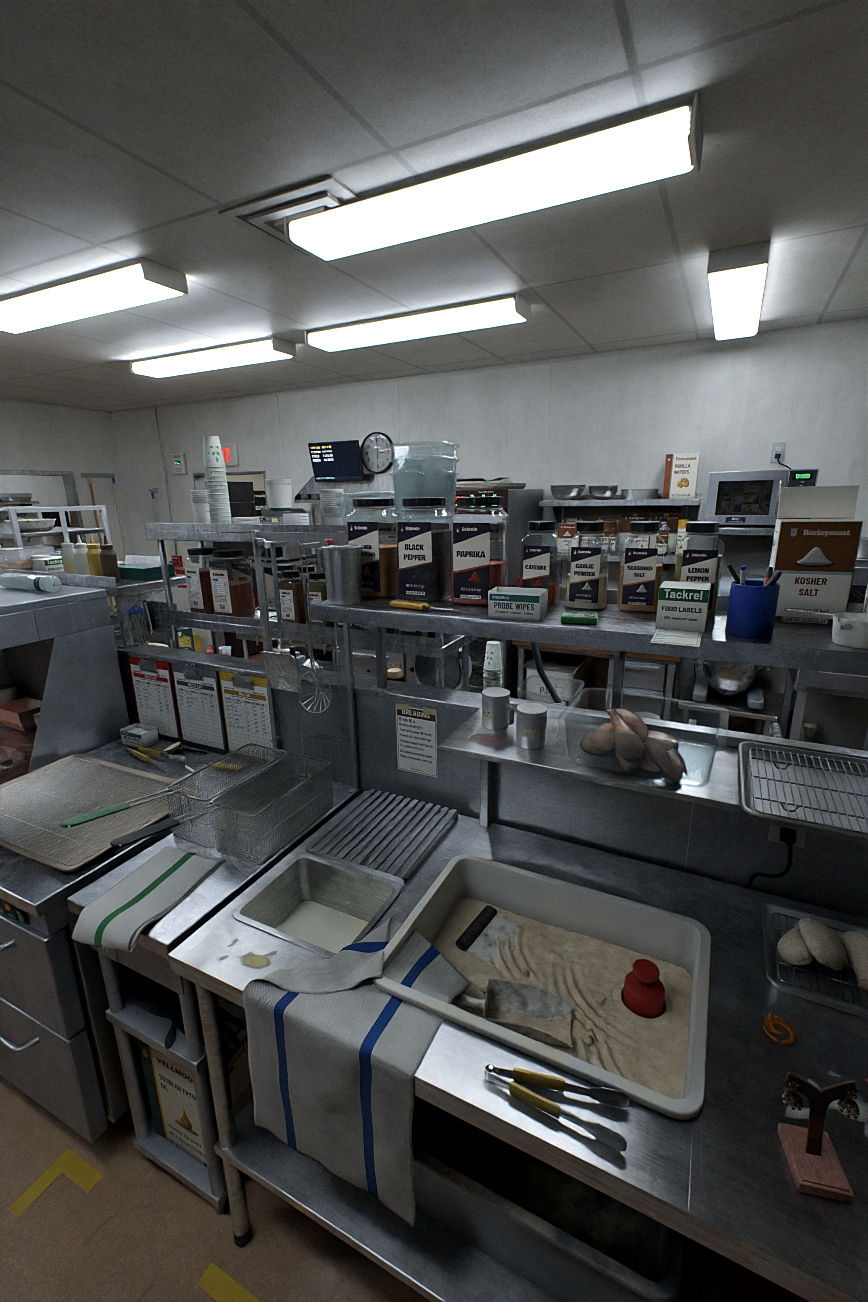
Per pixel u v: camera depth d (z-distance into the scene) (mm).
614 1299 1038
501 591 1335
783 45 1198
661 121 1366
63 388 4733
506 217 1903
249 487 6429
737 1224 762
